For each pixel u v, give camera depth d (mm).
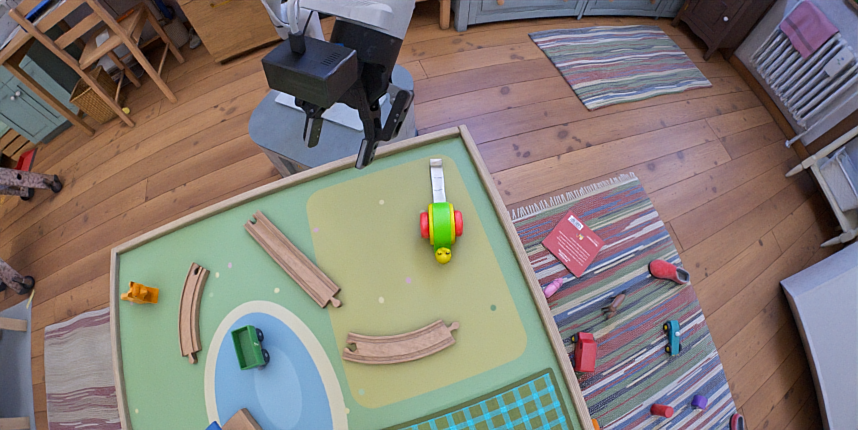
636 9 1524
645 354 890
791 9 890
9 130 1155
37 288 930
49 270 969
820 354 636
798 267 990
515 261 481
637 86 1332
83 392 783
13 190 981
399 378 419
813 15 779
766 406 779
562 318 942
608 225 1057
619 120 1249
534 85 1308
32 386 752
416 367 425
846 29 669
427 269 477
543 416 395
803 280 795
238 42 1296
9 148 1129
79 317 892
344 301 458
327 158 808
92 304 925
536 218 1065
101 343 864
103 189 1130
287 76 212
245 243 490
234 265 476
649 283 978
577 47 1425
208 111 1274
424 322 448
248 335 409
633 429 802
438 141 560
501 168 1143
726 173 1169
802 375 803
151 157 1187
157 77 1148
